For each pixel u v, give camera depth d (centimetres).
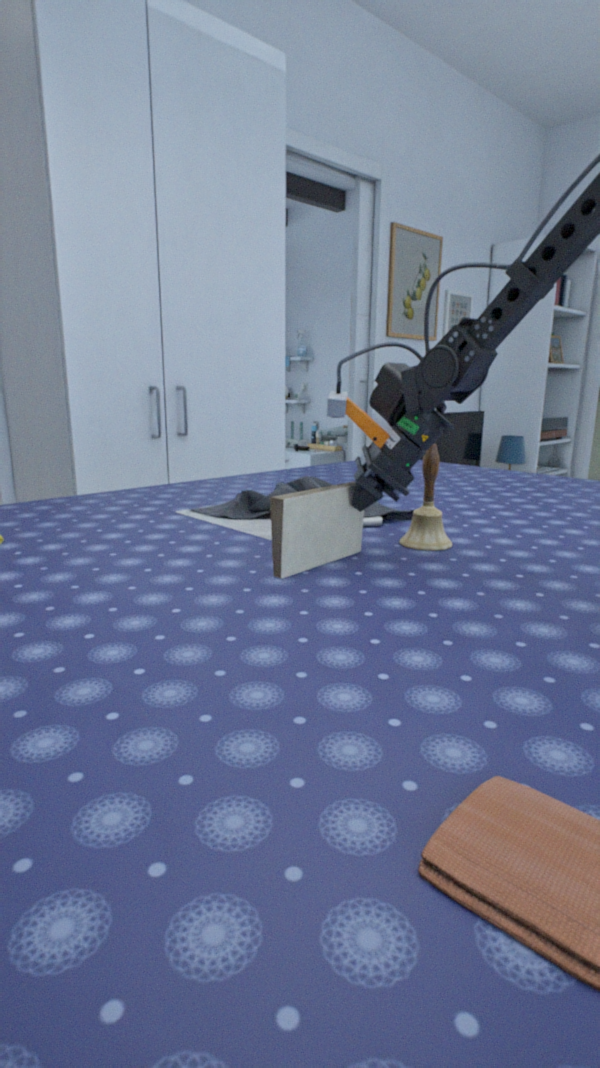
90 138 135.9
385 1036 22.9
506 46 272.2
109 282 145.1
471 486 146.7
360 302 280.8
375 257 278.8
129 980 25.0
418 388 76.3
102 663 53.1
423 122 283.3
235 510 110.7
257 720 44.3
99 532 99.3
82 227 138.3
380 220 273.9
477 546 92.3
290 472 167.8
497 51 276.4
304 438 558.7
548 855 30.7
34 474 168.7
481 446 338.2
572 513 116.5
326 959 25.9
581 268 354.7
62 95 130.3
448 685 49.6
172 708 45.8
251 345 178.1
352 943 26.7
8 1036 22.8
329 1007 23.9
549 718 44.8
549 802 34.6
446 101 292.1
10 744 41.1
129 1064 21.9
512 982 25.0
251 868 30.8
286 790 36.7
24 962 25.7
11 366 168.0
